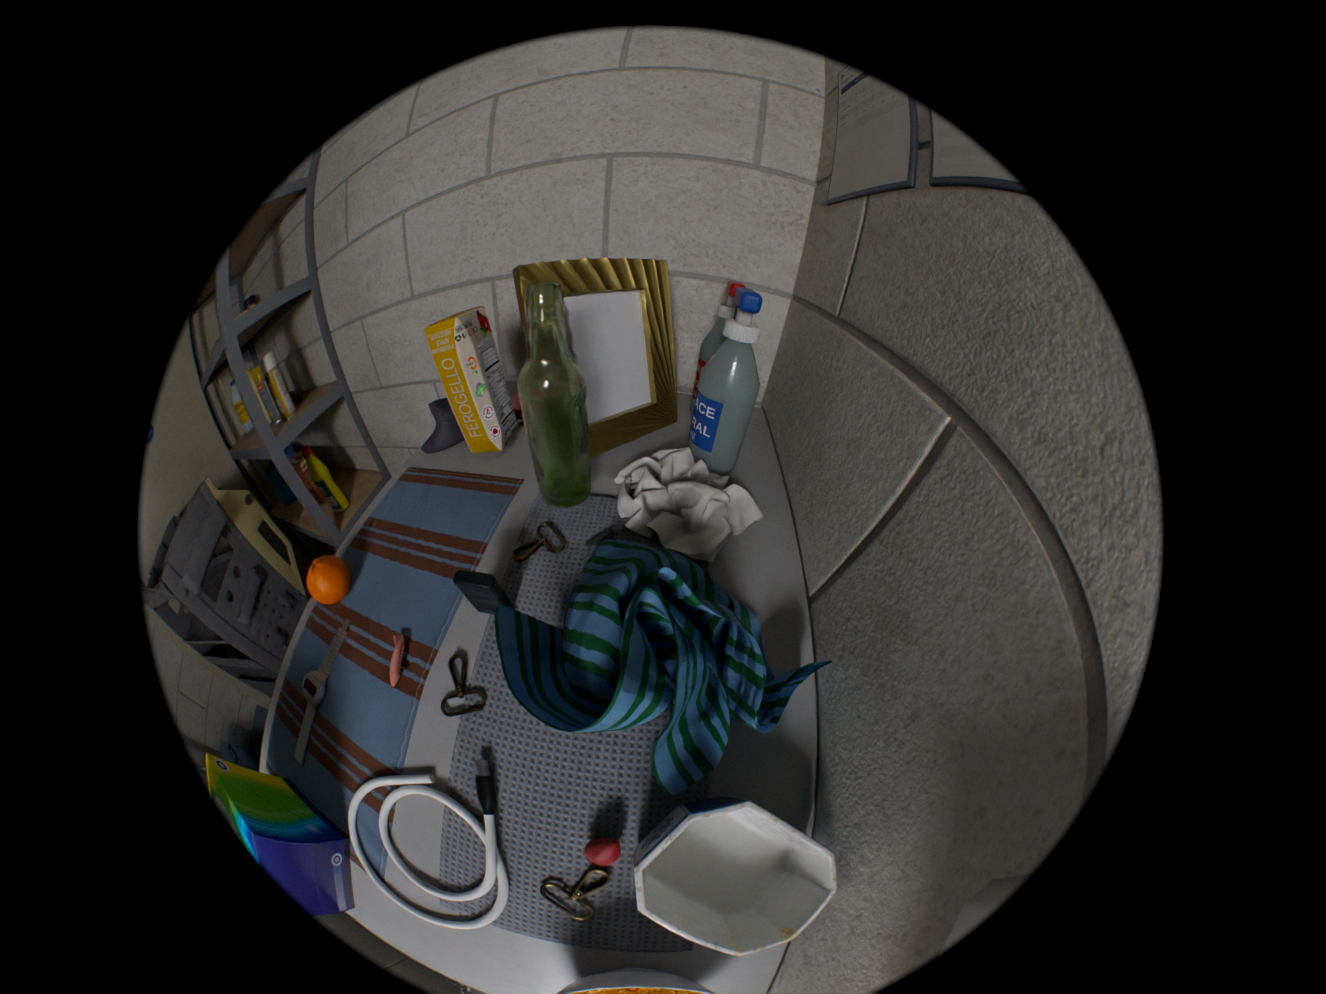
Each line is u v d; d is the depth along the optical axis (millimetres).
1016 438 68
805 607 282
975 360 86
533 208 296
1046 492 53
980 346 79
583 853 136
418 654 217
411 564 274
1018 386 60
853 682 179
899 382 162
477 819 139
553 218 315
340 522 697
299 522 672
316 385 553
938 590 121
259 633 356
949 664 100
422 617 240
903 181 63
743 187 248
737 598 285
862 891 63
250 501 376
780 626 268
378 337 470
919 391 141
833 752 171
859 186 120
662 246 354
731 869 128
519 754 180
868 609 185
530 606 260
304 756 111
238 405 322
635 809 163
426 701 193
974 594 94
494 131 138
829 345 271
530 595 267
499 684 213
